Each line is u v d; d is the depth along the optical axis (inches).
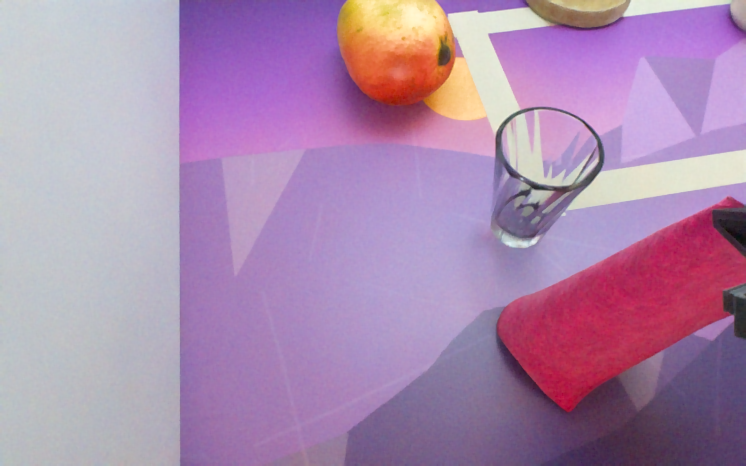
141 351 14.96
